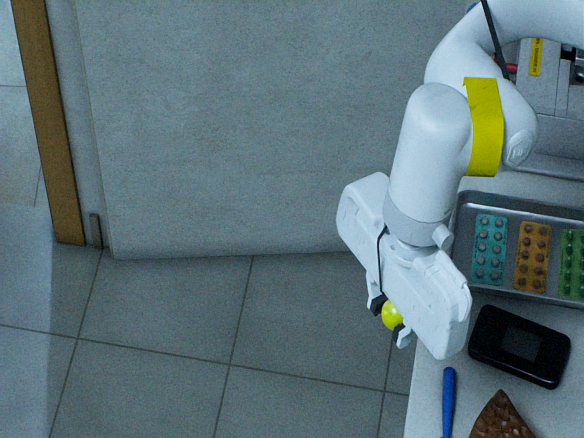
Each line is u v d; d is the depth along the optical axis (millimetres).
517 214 2212
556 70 2238
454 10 2915
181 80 2997
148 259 3335
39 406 3140
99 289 3293
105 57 2948
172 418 3129
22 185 3437
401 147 1627
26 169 3461
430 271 1680
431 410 2044
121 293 3288
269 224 3284
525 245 2180
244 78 3002
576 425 2035
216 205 3236
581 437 2025
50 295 3283
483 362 2082
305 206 3252
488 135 1611
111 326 3244
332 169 3183
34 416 3127
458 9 2914
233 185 3199
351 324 3254
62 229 3323
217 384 3173
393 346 3227
